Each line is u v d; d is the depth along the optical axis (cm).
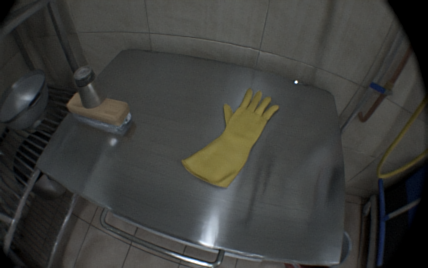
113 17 65.8
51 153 46.1
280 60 63.2
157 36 69.8
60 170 43.5
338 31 46.0
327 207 39.1
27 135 102.1
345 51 50.0
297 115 54.7
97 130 50.8
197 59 68.3
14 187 92.4
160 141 49.1
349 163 92.7
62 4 62.0
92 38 77.0
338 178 43.2
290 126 52.3
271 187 42.6
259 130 49.7
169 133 50.5
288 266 92.1
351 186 110.3
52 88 99.5
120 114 47.2
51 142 48.2
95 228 107.6
